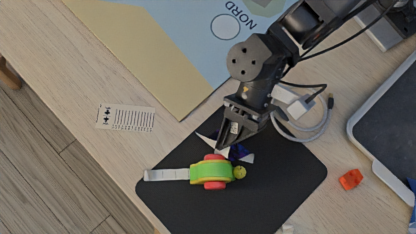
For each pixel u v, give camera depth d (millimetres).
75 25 871
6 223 1421
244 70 593
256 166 790
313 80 862
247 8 904
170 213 751
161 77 836
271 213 762
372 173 802
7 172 1479
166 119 813
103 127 799
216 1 906
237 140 712
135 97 825
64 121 799
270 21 897
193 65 850
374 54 892
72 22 873
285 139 812
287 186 780
